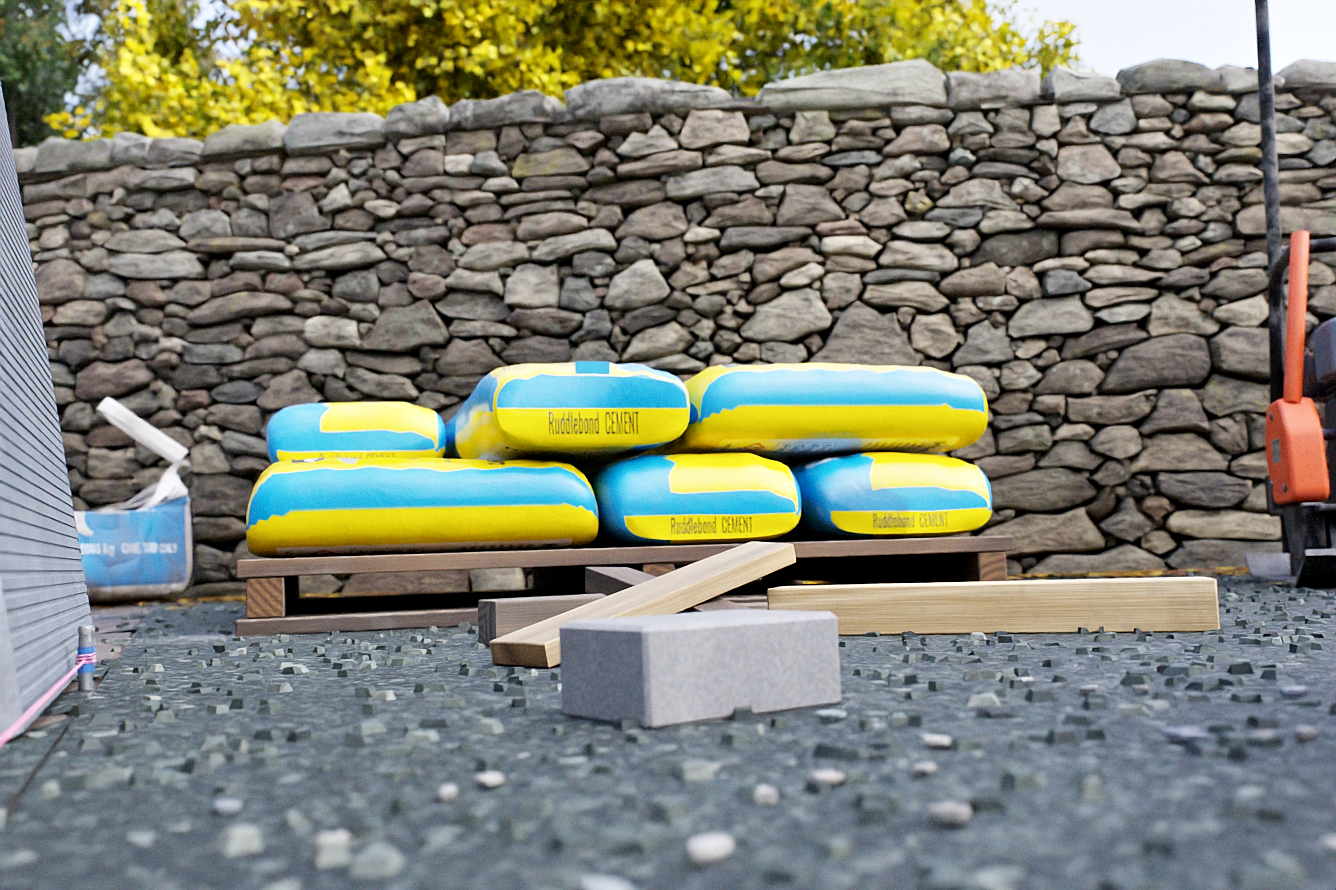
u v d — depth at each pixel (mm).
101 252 3866
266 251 3676
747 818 394
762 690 643
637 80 3329
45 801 469
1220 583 2169
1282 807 389
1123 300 3214
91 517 2989
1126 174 3276
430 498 1611
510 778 480
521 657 965
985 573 1798
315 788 474
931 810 377
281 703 772
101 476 3746
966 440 1869
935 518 1796
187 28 12748
